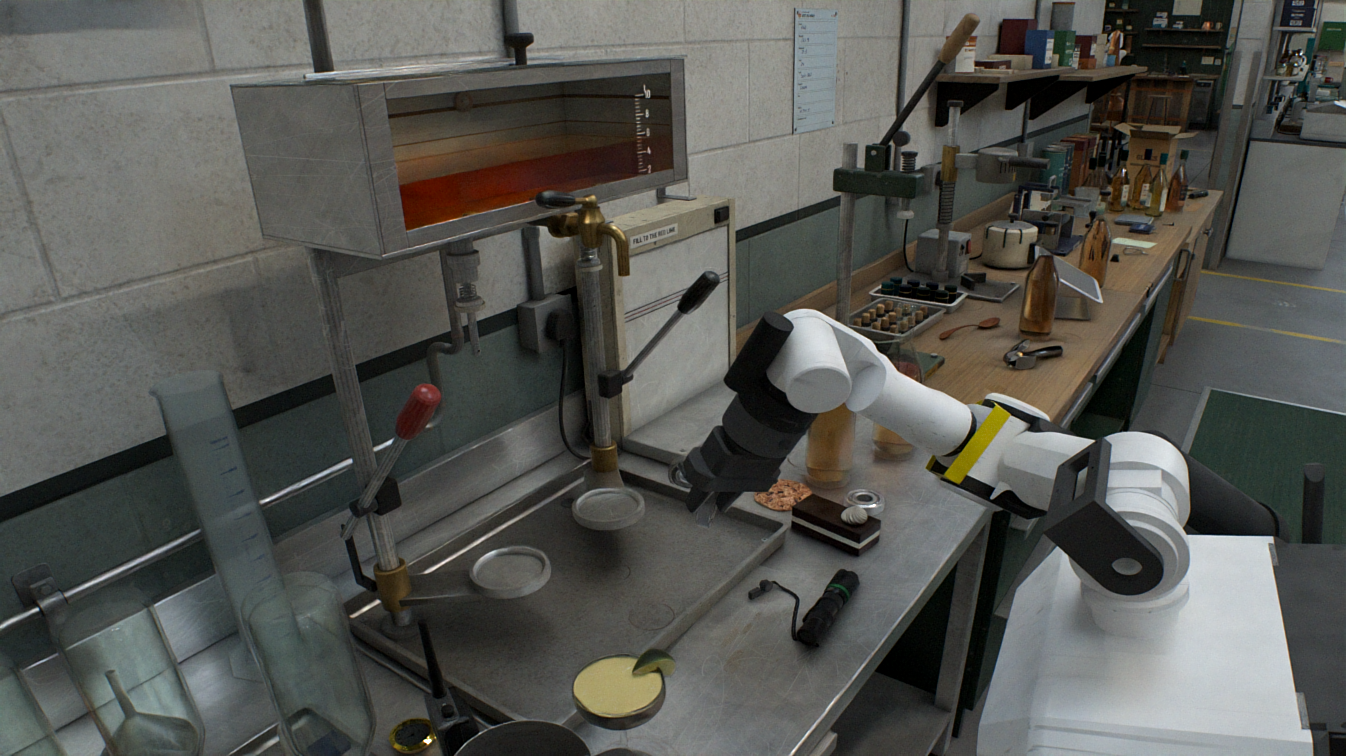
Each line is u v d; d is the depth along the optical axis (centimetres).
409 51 111.6
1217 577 54.2
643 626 107.0
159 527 99.9
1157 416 347.5
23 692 86.9
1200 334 438.3
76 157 83.0
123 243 88.9
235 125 95.6
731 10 166.9
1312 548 54.5
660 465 147.6
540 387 149.7
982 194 323.8
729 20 167.2
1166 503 47.6
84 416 89.9
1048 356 190.6
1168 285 311.6
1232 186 527.1
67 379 87.6
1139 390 311.7
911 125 252.7
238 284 100.9
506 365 141.7
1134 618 49.4
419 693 97.0
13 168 78.6
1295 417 342.1
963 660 172.3
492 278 134.4
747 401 91.9
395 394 124.5
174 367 97.0
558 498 136.4
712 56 165.7
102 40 81.9
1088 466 48.9
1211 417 344.5
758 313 205.4
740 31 171.1
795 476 142.8
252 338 104.2
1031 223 275.0
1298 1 506.4
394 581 102.3
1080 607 54.8
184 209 93.4
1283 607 49.8
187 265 95.3
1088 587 52.2
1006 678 53.7
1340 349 414.3
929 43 249.4
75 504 91.2
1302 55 711.9
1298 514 273.5
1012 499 91.5
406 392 126.1
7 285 80.7
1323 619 47.9
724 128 175.1
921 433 94.2
